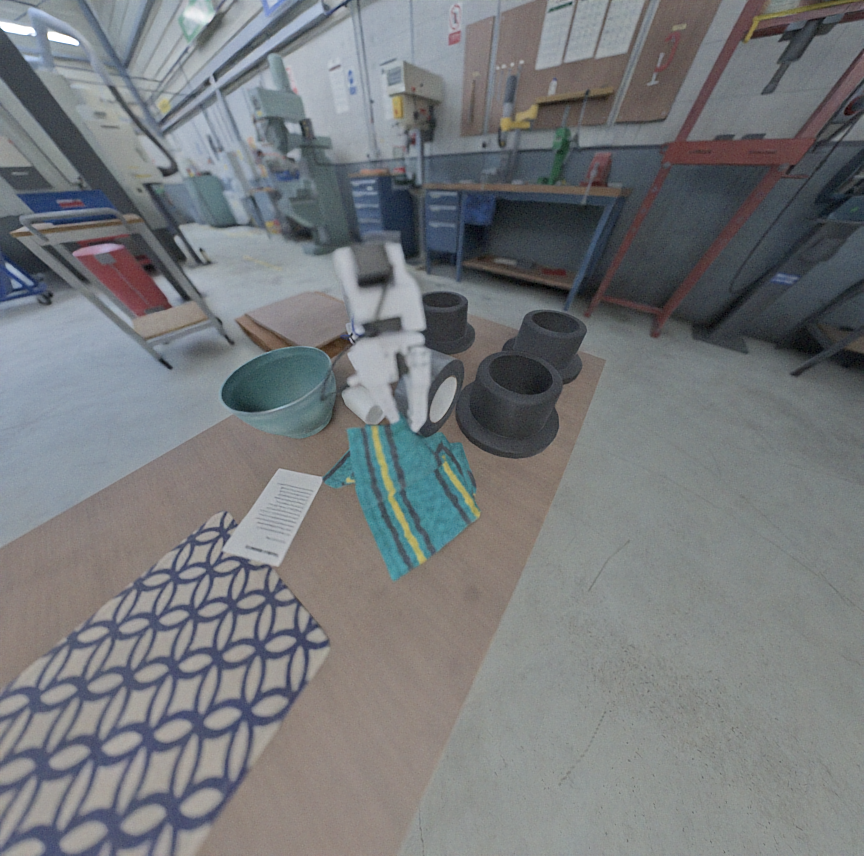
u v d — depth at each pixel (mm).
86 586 230
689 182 1559
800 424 1146
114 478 948
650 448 1049
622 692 539
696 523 814
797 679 541
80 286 1058
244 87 3571
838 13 853
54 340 1853
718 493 892
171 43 4037
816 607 638
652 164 1616
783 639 593
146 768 154
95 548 255
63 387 1394
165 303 2205
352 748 164
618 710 519
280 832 139
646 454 1026
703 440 1078
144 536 265
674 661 573
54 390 1374
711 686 540
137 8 4007
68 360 1621
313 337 1393
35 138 2369
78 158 1567
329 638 207
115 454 1034
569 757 475
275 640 204
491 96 1890
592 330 1856
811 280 1466
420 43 1987
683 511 845
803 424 1146
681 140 1280
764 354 1632
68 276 1019
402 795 150
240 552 253
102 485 925
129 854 131
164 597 224
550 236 2302
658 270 1940
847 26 988
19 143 2265
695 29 1209
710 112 1346
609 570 721
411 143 2478
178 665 191
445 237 2398
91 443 1079
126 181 2653
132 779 150
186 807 143
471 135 2172
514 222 2429
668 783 447
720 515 832
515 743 490
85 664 189
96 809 142
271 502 296
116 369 1527
